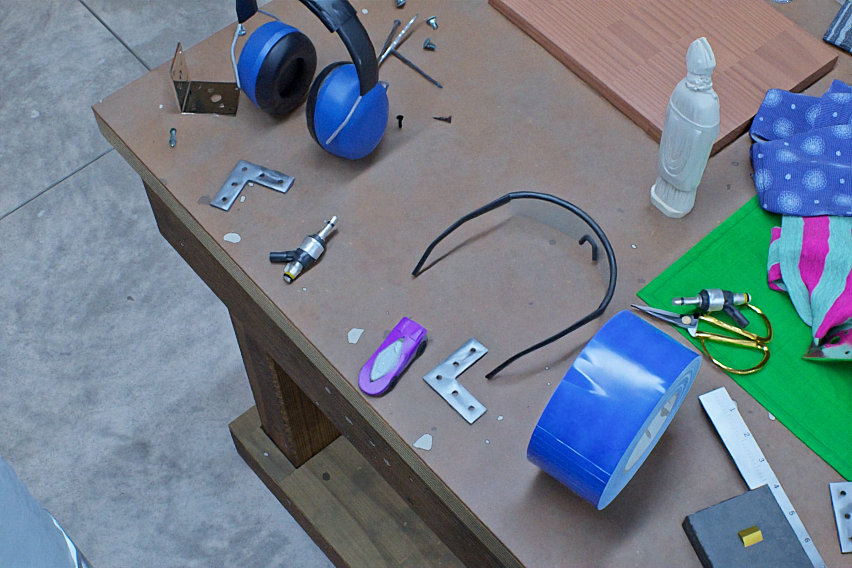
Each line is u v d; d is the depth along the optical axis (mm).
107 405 1916
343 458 1666
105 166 2207
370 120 1043
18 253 2092
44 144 2240
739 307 1004
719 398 942
